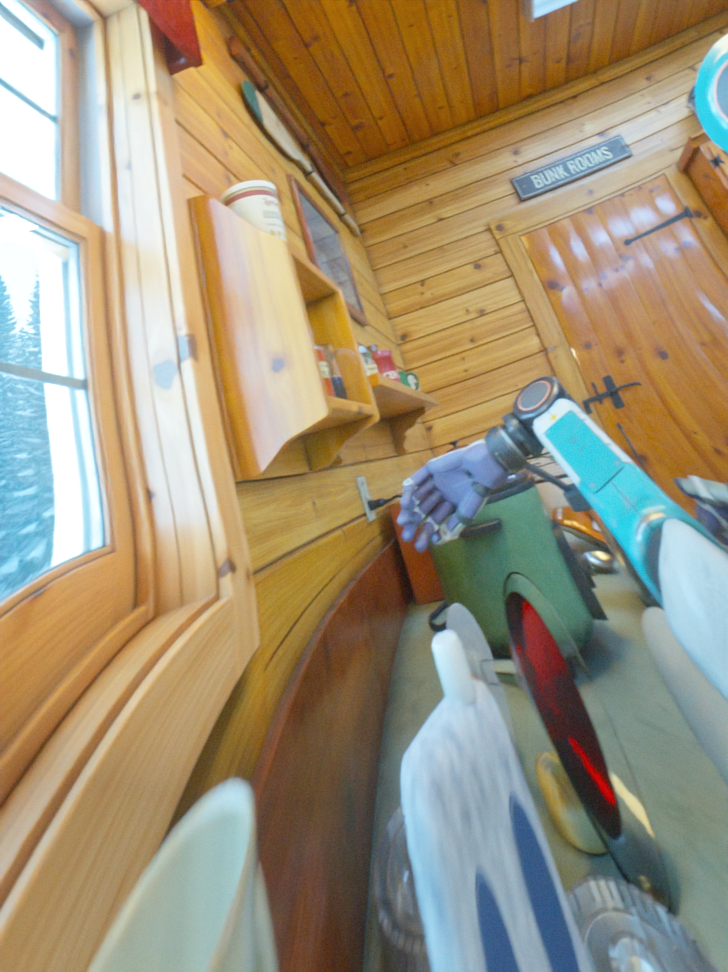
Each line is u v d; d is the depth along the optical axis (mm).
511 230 2890
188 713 514
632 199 2741
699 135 2459
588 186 2859
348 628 865
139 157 1005
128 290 874
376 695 893
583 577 952
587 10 2697
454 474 675
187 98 1301
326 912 664
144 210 942
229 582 614
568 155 3002
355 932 707
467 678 408
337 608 851
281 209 1714
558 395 640
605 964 637
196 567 629
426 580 1199
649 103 2972
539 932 379
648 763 799
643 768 793
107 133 1046
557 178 2941
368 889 752
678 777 790
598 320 2515
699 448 2152
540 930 380
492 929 366
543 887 387
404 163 3311
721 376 2225
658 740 825
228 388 835
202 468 700
